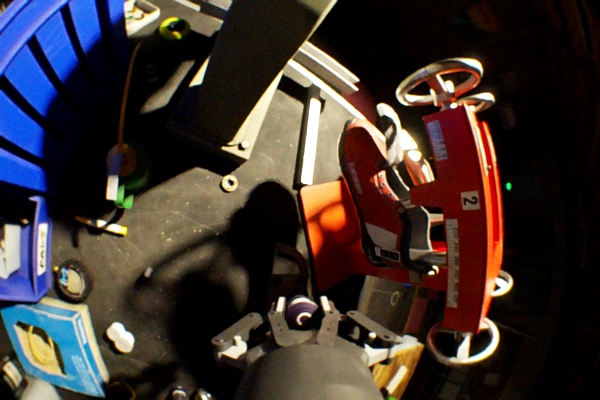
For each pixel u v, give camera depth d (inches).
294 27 6.08
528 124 100.16
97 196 10.38
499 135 122.82
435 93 8.17
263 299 16.08
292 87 20.27
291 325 7.00
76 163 9.50
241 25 6.04
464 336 7.77
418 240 12.55
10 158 2.95
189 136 12.86
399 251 10.75
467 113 6.84
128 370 8.78
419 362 88.76
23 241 5.79
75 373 4.53
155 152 13.04
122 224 11.26
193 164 14.53
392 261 11.31
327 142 21.79
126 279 10.78
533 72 67.48
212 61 7.74
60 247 8.11
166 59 13.62
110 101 11.08
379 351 4.23
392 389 24.53
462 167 7.57
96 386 5.17
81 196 9.64
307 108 20.60
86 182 9.94
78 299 7.49
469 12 66.64
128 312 10.31
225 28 6.16
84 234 9.48
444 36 93.03
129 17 10.96
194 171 14.53
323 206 19.88
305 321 7.00
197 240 14.07
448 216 8.49
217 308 13.99
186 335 12.26
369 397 1.97
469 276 7.54
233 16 5.66
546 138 100.35
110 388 7.05
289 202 18.53
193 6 14.91
